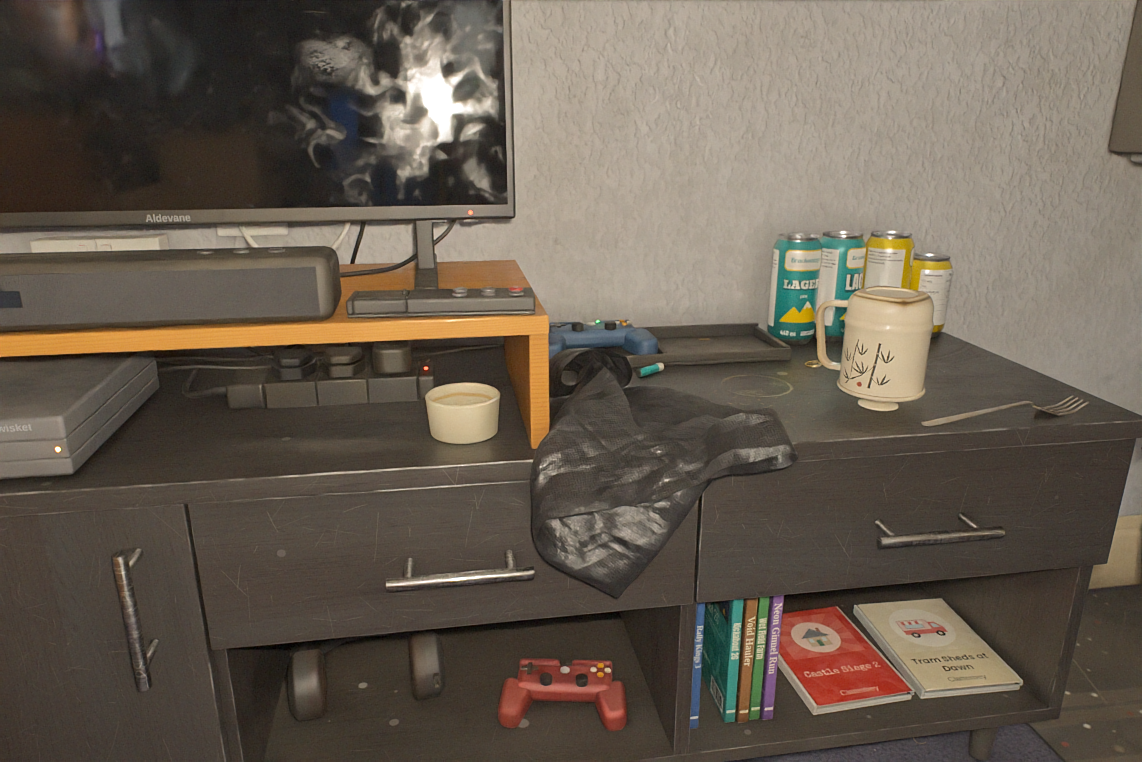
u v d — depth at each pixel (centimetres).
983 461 86.2
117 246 100.5
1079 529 91.2
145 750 80.5
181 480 72.4
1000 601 109.7
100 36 78.5
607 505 73.3
